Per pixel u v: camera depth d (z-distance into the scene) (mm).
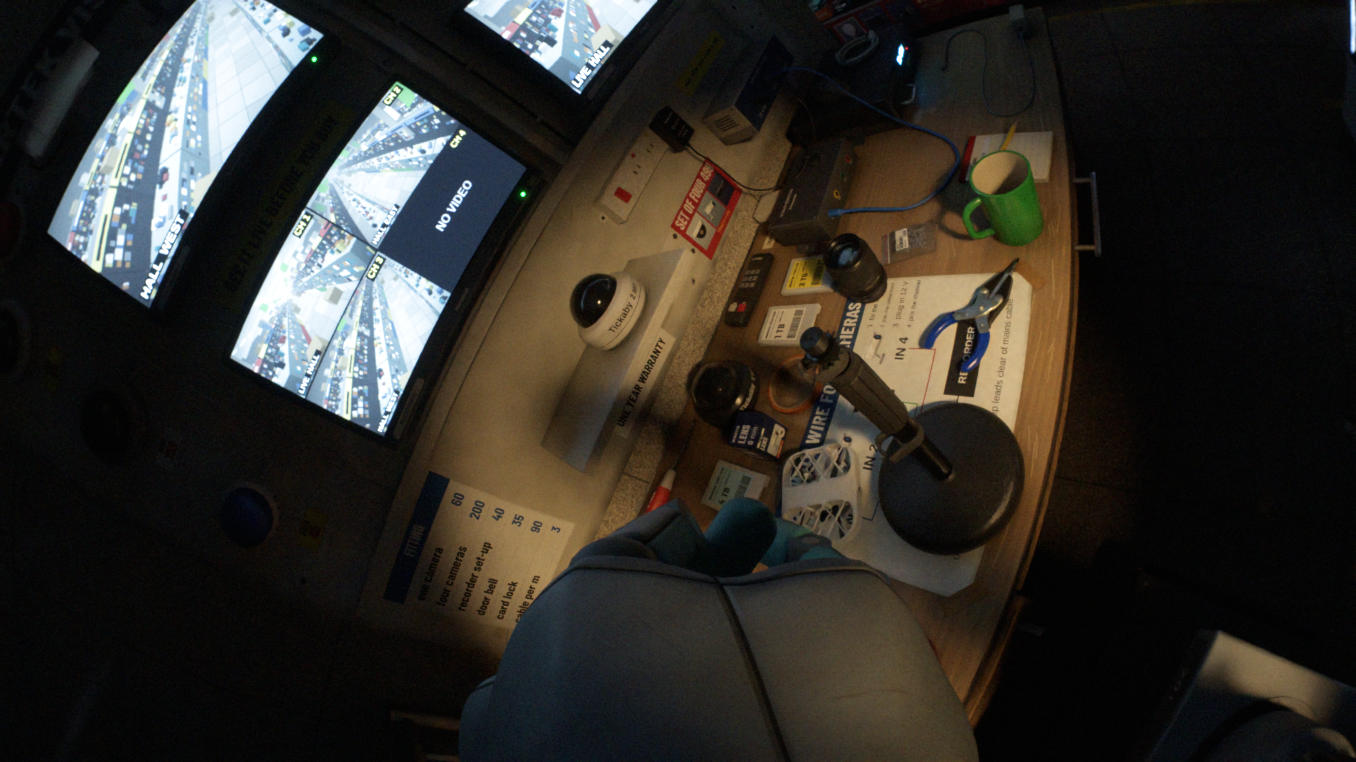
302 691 448
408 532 550
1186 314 721
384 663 536
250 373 368
